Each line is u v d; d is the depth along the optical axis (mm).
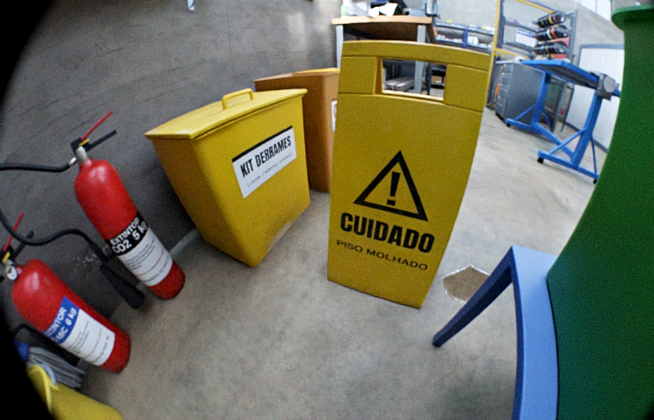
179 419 216
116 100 319
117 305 396
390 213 434
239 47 682
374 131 384
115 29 205
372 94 359
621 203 73
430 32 1301
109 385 186
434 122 337
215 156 381
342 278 557
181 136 313
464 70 282
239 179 466
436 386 340
